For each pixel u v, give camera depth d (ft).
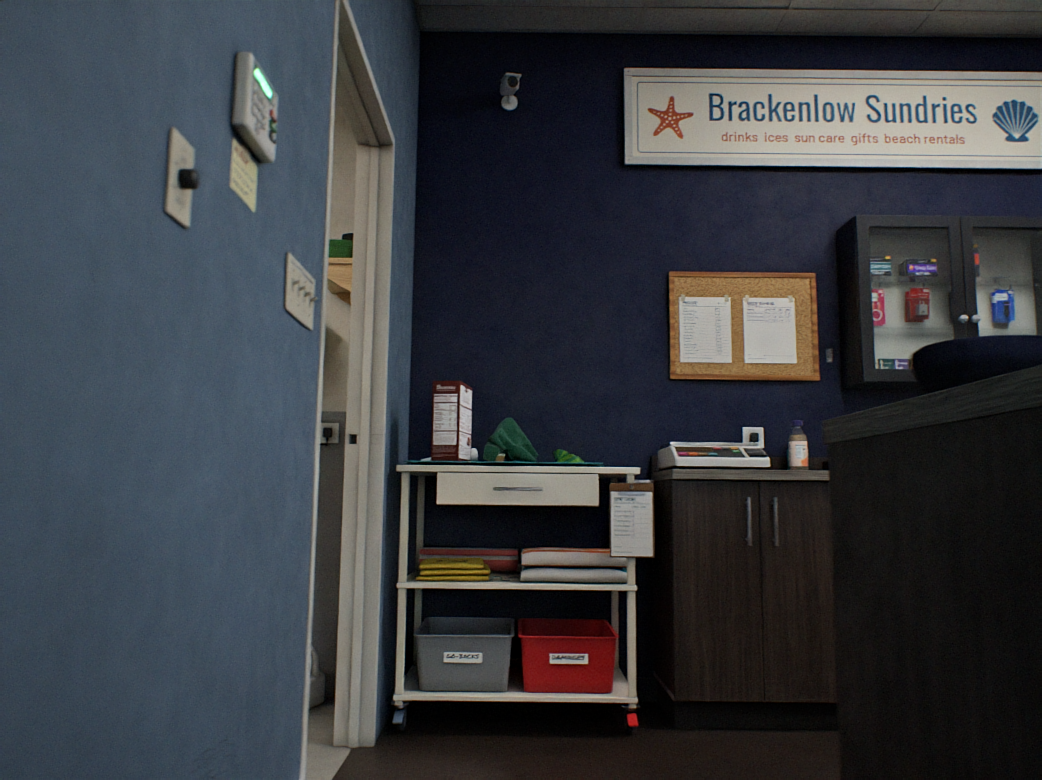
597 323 11.412
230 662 4.298
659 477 10.468
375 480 8.993
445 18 11.715
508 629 10.542
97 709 2.932
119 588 3.085
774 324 11.358
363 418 9.045
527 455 9.673
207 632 3.972
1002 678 2.768
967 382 3.513
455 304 11.449
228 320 4.211
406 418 10.987
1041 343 3.390
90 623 2.877
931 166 11.619
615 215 11.624
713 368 11.283
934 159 11.673
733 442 11.188
